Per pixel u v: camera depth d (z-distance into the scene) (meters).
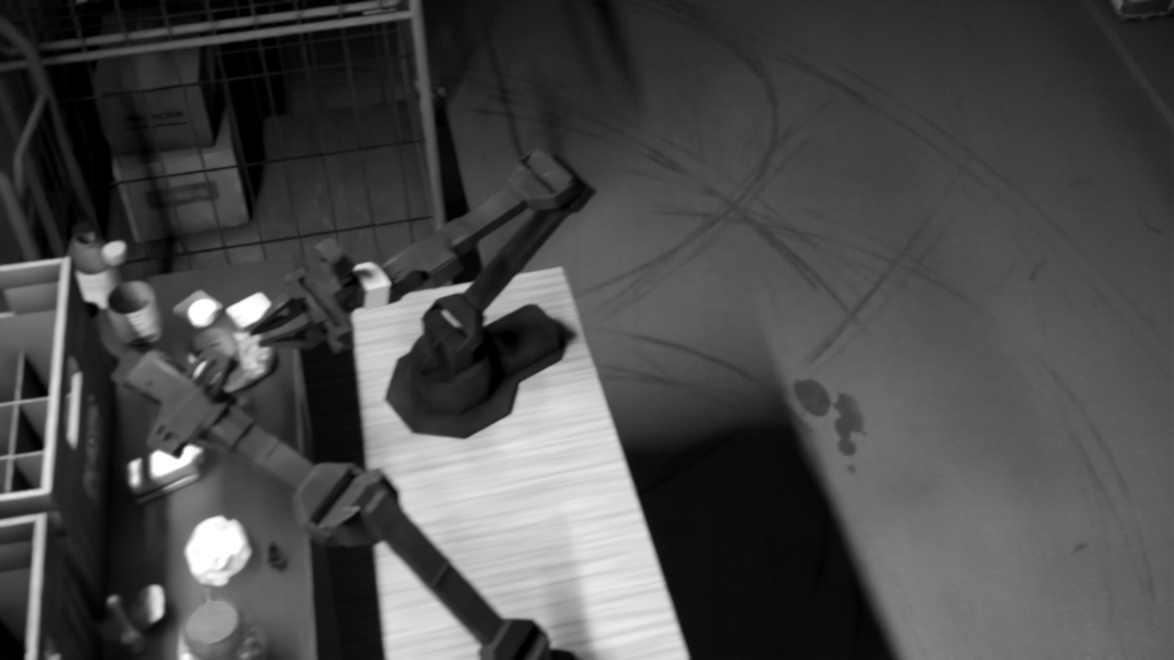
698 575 3.014
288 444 2.129
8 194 2.328
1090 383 3.356
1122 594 2.972
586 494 2.287
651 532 3.088
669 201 3.794
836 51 4.223
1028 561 3.028
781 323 3.495
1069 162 3.880
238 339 2.233
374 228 3.174
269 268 2.378
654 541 3.073
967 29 4.288
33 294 2.033
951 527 3.088
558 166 2.257
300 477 1.870
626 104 4.068
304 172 3.619
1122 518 3.099
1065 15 4.330
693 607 2.962
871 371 3.388
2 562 1.750
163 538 2.019
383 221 3.495
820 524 3.097
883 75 4.144
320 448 2.355
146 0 4.436
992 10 4.351
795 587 2.992
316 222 3.495
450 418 2.383
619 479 2.306
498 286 2.323
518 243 2.326
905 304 3.533
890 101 4.064
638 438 3.261
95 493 1.967
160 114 3.262
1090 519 3.098
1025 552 3.043
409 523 1.855
